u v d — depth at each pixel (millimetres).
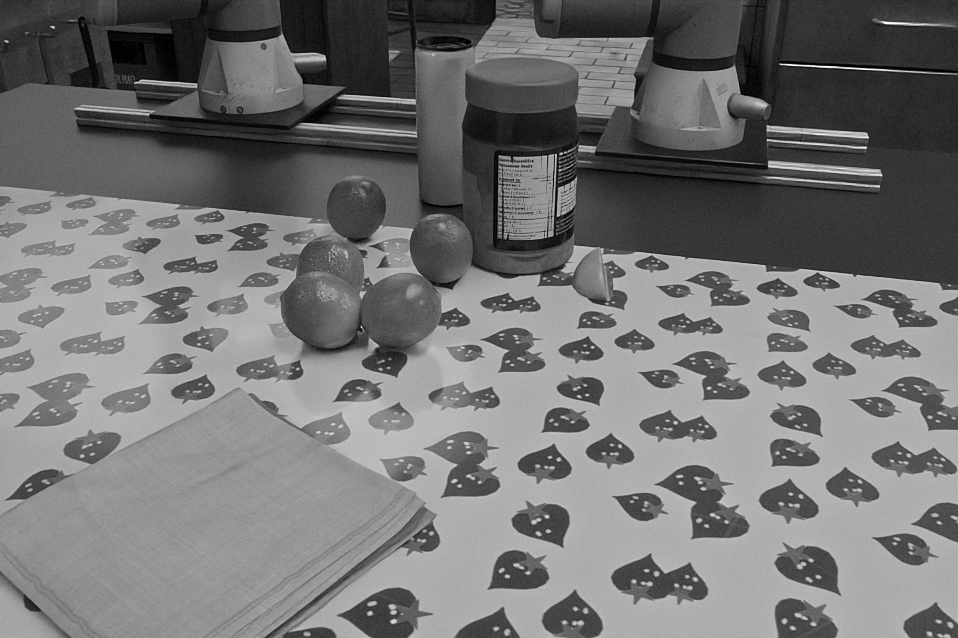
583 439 583
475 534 505
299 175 1013
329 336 654
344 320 653
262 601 445
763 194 969
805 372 654
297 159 1059
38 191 958
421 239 740
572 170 770
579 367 658
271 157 1065
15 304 738
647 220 905
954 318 726
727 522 515
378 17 3863
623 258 821
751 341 692
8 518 485
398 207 932
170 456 540
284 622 447
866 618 454
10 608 456
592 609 458
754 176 995
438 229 737
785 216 916
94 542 479
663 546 498
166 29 3549
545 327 709
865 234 878
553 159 746
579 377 647
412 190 974
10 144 1101
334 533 486
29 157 1060
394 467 557
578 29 973
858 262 823
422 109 892
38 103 1257
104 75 2023
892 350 682
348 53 3587
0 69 1671
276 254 824
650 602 462
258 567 464
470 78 739
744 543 500
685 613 456
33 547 477
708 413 609
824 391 633
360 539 483
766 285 775
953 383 642
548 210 766
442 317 723
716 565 485
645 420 601
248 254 824
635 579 476
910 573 481
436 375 648
